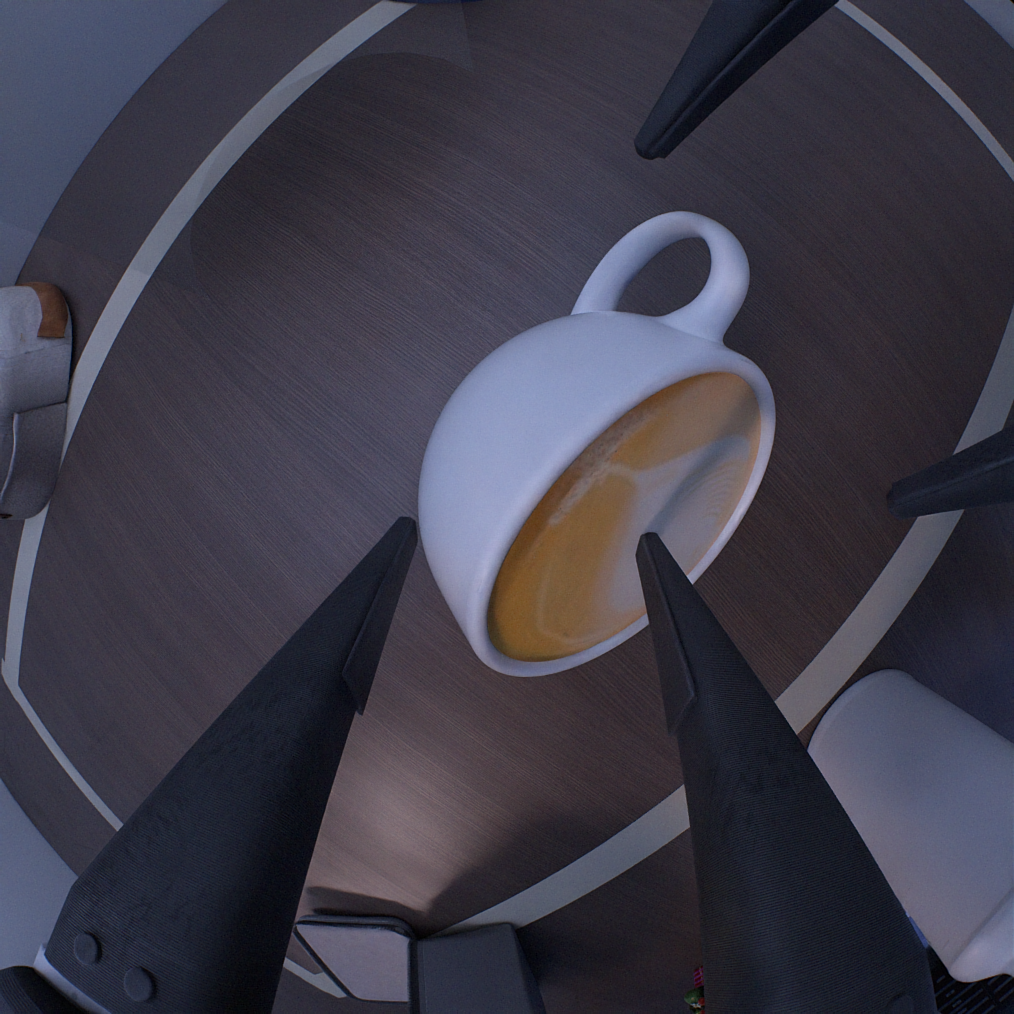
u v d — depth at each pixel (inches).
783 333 6.67
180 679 8.73
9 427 6.63
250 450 7.91
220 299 7.70
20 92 3.88
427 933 8.89
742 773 1.97
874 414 6.57
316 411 7.69
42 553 9.13
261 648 8.31
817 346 6.61
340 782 8.47
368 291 7.38
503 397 3.30
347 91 6.95
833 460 6.78
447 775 8.14
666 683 3.04
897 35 4.68
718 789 1.99
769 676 7.28
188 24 6.61
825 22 5.18
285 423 7.77
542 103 6.63
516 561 3.44
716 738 2.24
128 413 8.21
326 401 7.65
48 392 7.66
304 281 7.48
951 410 6.27
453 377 7.38
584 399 2.86
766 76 5.88
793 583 7.08
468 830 8.26
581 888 8.17
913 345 6.28
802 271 6.47
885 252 6.12
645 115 6.44
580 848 8.05
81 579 8.92
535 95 6.62
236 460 7.96
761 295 6.64
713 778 2.08
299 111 7.10
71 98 5.61
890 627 6.89
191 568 8.34
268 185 7.35
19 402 6.77
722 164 6.40
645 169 6.61
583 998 8.80
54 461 8.42
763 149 6.22
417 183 7.07
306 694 2.44
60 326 7.66
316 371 7.62
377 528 7.77
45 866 10.91
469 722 7.96
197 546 8.26
